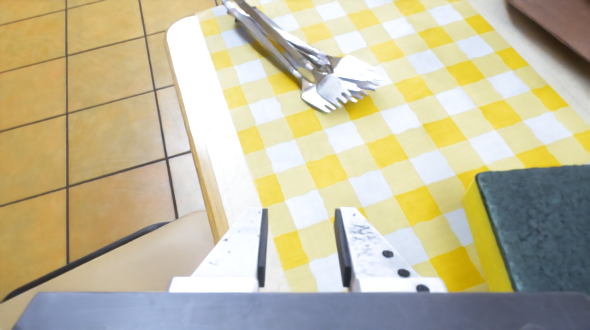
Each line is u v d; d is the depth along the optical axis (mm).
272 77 386
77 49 1586
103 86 1464
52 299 91
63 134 1353
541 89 356
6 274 1096
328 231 297
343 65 364
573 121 335
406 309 88
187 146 1290
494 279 256
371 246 130
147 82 1460
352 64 360
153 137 1320
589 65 368
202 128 359
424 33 405
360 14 428
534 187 263
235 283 112
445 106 353
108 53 1561
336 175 322
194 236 632
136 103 1407
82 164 1280
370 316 87
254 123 357
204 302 90
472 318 86
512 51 383
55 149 1321
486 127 338
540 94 353
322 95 361
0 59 1586
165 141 1307
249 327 84
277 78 385
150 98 1416
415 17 419
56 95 1456
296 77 384
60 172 1269
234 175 330
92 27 1655
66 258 1112
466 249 283
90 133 1348
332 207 307
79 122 1377
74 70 1521
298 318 86
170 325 85
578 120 335
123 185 1226
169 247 624
